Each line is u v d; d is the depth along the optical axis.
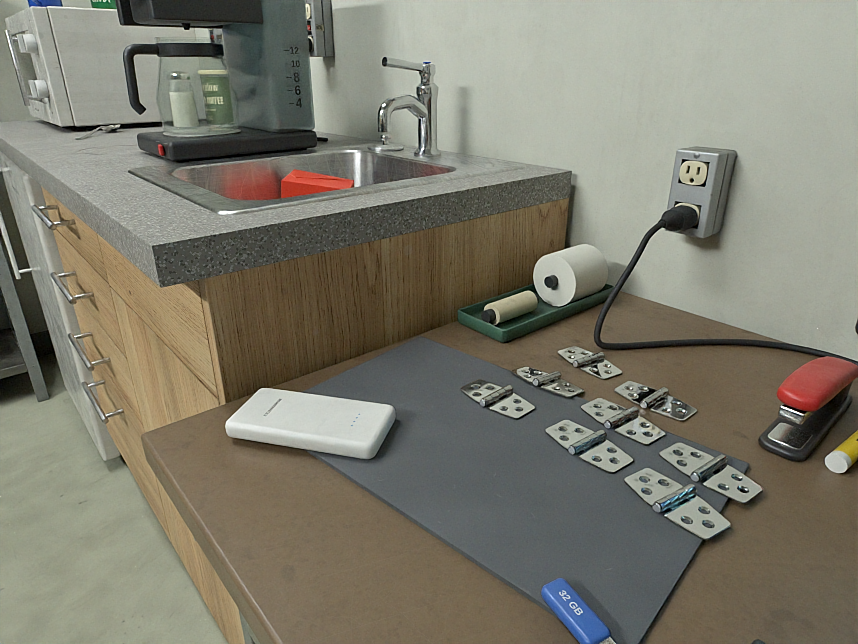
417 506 0.430
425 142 0.975
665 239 0.792
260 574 0.378
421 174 0.944
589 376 0.617
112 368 1.173
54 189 0.870
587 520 0.416
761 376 0.615
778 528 0.414
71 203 0.783
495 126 0.974
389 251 0.686
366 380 0.603
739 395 0.580
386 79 1.162
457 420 0.534
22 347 1.880
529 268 0.869
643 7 0.733
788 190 0.661
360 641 0.334
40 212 1.093
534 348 0.678
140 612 1.206
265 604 0.357
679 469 0.465
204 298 0.566
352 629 0.341
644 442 0.498
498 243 0.807
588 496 0.439
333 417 0.510
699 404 0.565
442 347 0.672
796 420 0.476
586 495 0.440
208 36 1.761
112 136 1.309
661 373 0.622
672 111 0.739
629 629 0.336
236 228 0.564
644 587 0.363
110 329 1.062
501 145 0.974
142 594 1.247
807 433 0.504
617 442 0.502
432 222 0.716
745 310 0.734
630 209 0.821
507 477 0.460
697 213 0.700
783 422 0.522
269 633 0.341
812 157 0.634
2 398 1.987
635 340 0.696
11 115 1.989
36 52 1.339
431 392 0.580
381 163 1.022
